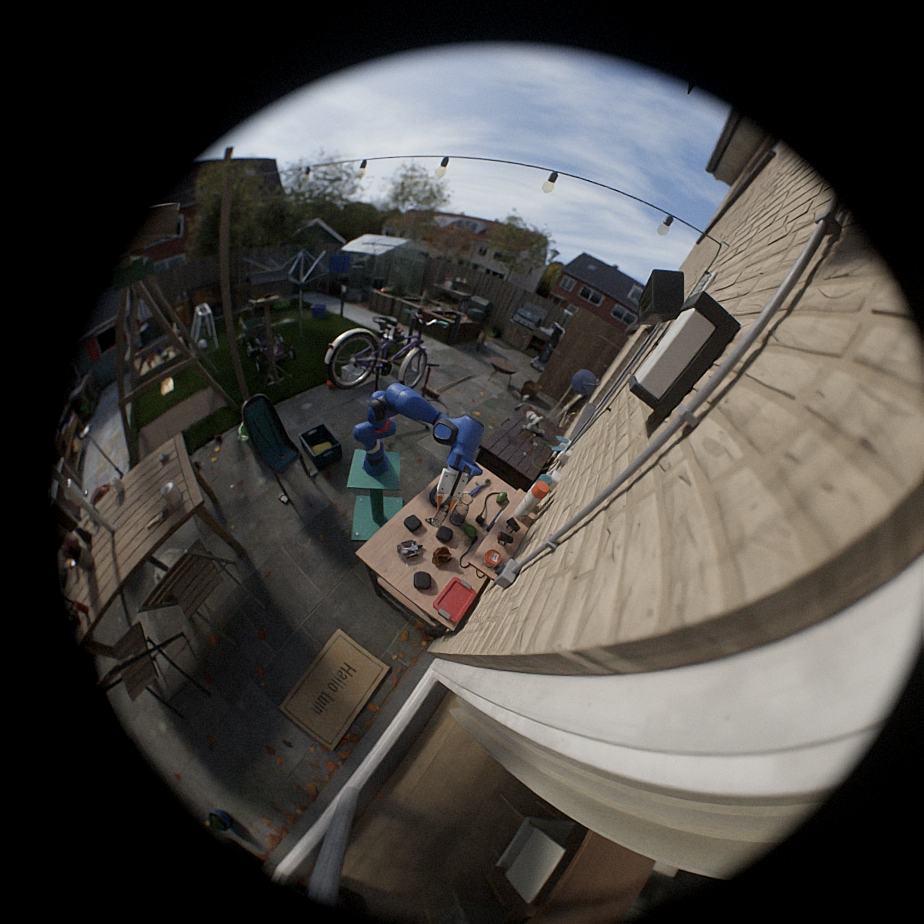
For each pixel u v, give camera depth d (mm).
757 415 148
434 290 6823
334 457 2003
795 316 96
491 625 588
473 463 804
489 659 482
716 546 143
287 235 1917
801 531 72
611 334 3623
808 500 72
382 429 1153
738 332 218
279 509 1546
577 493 698
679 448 282
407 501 2154
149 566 565
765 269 147
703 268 604
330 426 2284
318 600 1332
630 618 185
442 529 1144
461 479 819
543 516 981
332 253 4614
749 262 201
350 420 2455
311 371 2630
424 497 1251
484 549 962
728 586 112
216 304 2318
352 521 1811
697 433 250
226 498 1311
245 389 1519
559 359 4303
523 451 2305
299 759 580
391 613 1520
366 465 1367
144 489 448
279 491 1626
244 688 684
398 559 996
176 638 481
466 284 6162
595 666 240
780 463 105
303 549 1483
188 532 955
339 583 1481
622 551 283
